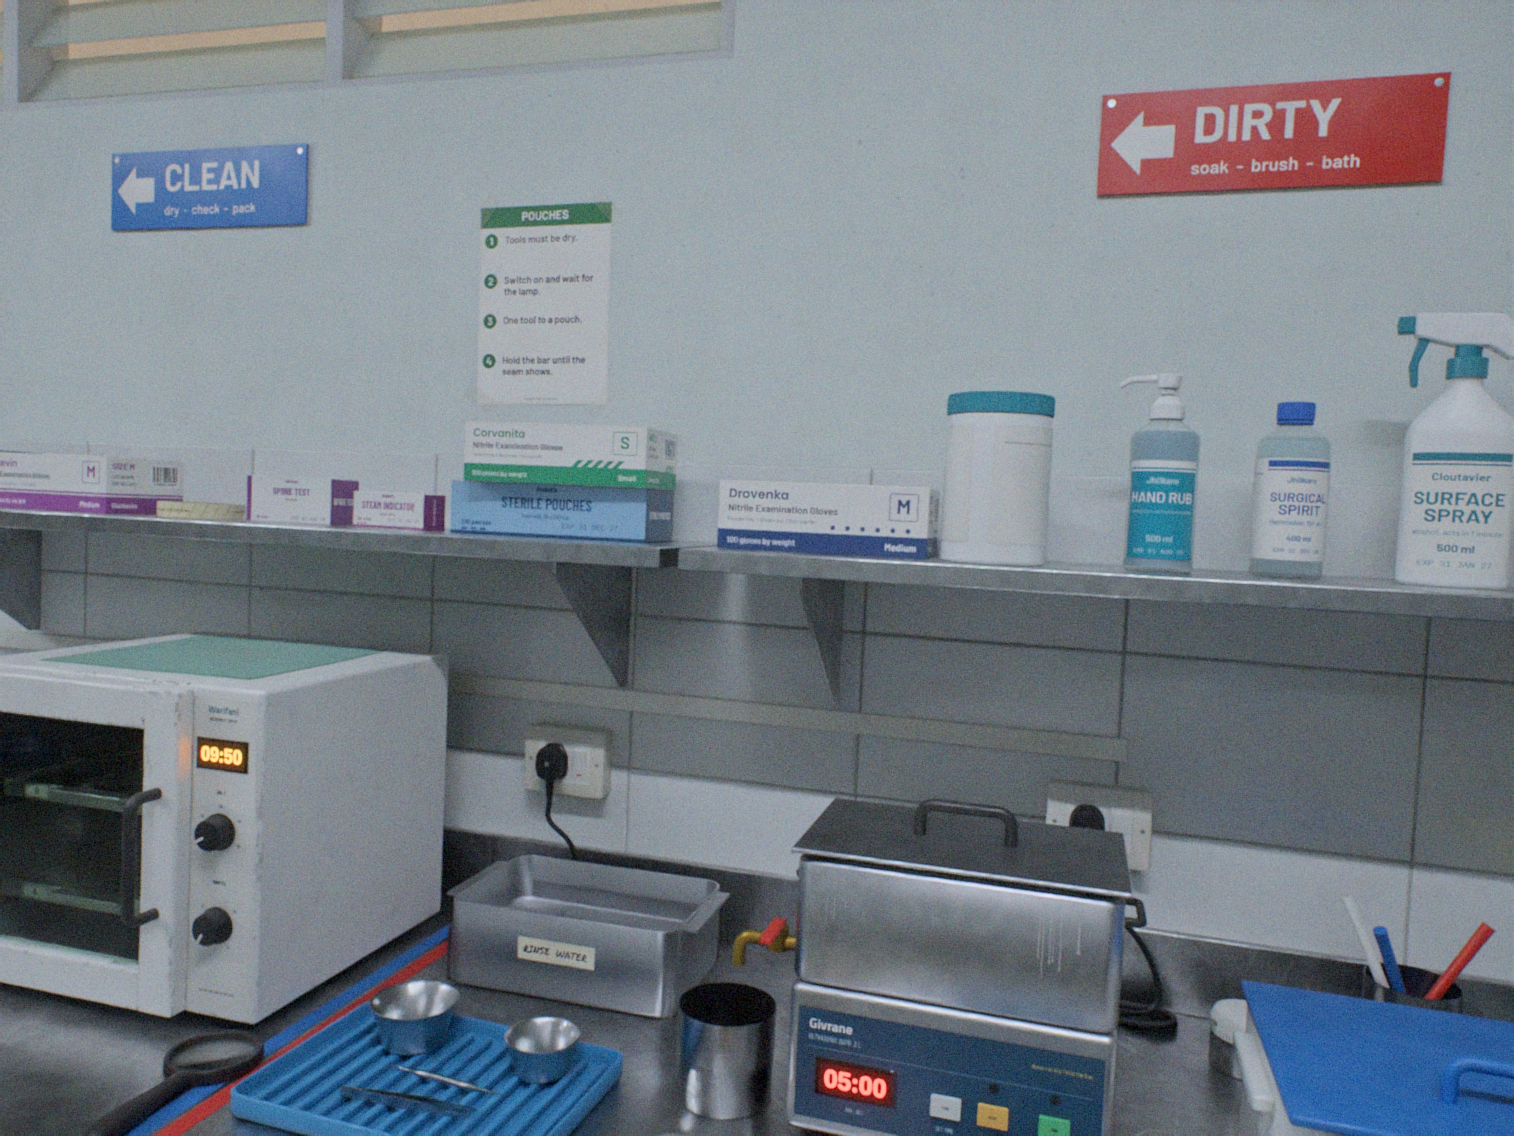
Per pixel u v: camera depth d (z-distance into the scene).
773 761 1.360
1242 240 1.194
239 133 1.562
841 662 1.331
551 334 1.433
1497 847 1.139
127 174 1.613
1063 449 1.254
